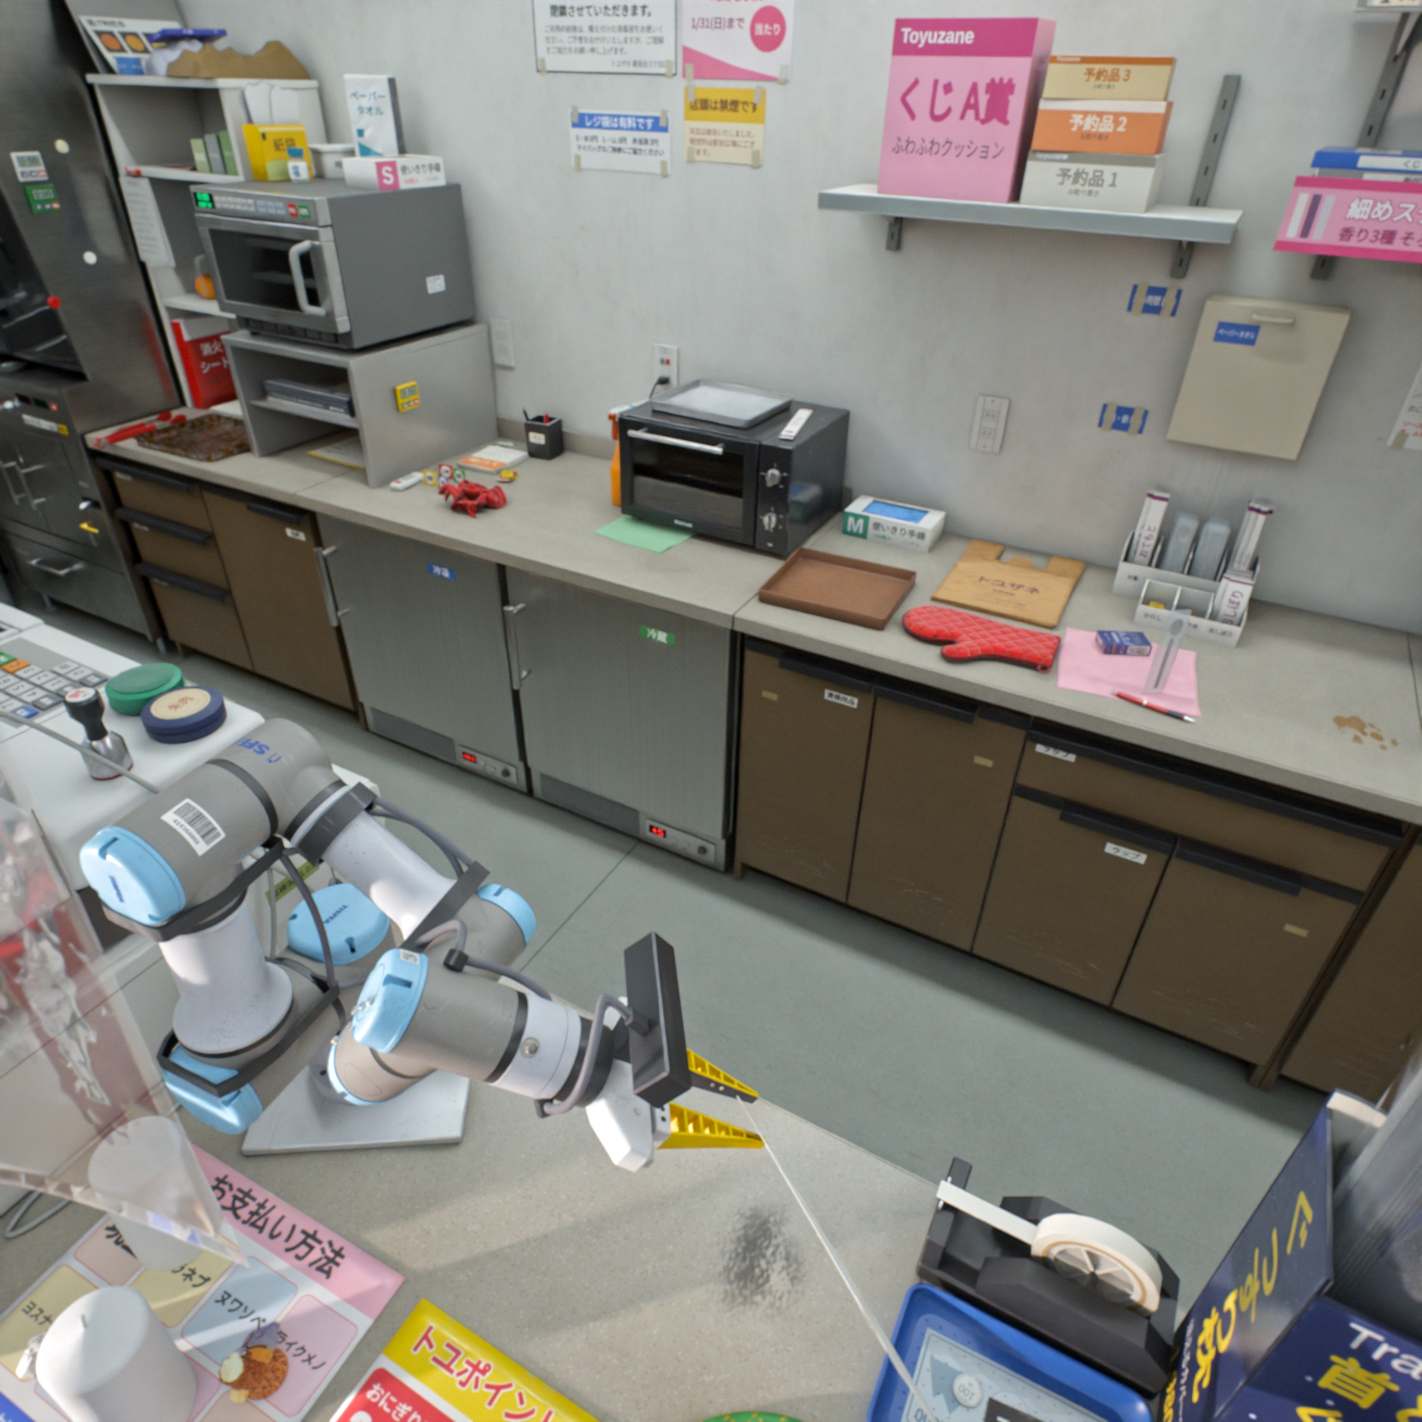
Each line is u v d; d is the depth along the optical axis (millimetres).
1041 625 1861
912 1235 855
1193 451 1913
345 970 854
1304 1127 1823
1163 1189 1714
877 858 2061
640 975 666
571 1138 926
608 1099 638
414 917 726
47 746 917
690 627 1991
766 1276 823
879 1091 1869
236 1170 892
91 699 839
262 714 2912
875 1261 835
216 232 2249
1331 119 1571
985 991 2080
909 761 1891
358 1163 900
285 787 714
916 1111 1834
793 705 1966
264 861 712
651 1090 595
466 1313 793
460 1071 610
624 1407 740
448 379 2522
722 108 2031
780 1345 778
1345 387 1739
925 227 1952
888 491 2276
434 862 2383
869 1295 812
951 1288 808
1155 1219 1668
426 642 2452
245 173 2380
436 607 2364
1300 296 1706
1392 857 1536
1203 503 1951
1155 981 1860
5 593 3344
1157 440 1935
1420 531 1791
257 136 2256
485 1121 939
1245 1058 1846
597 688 2222
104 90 2483
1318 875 1591
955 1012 2032
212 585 2834
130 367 2779
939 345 2053
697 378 2378
